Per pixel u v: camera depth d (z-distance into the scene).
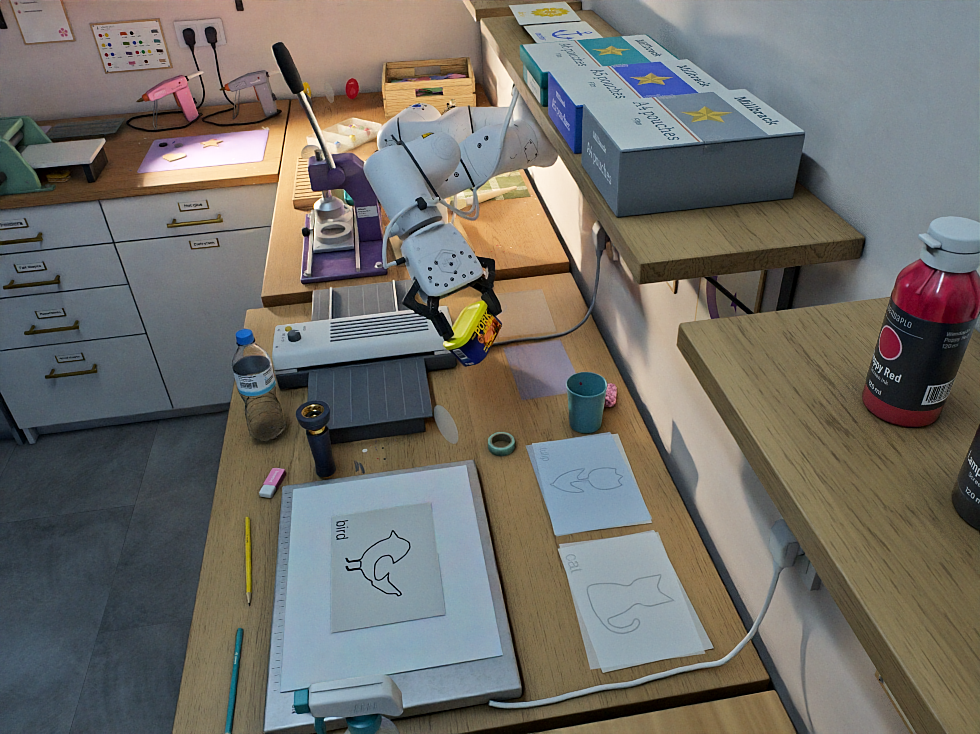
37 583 2.196
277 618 1.016
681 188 0.710
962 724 0.325
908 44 0.588
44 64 2.630
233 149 2.411
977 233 0.412
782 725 0.902
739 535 1.028
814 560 0.415
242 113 2.693
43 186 2.215
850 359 0.530
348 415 1.323
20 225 2.230
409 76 2.765
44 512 2.417
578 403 1.281
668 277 0.660
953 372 0.451
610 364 1.476
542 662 0.979
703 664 0.958
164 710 1.872
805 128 0.745
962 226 0.418
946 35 0.549
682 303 1.130
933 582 0.382
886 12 0.609
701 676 0.955
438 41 2.787
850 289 0.704
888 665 0.358
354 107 2.698
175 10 2.599
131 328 2.472
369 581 1.053
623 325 1.448
